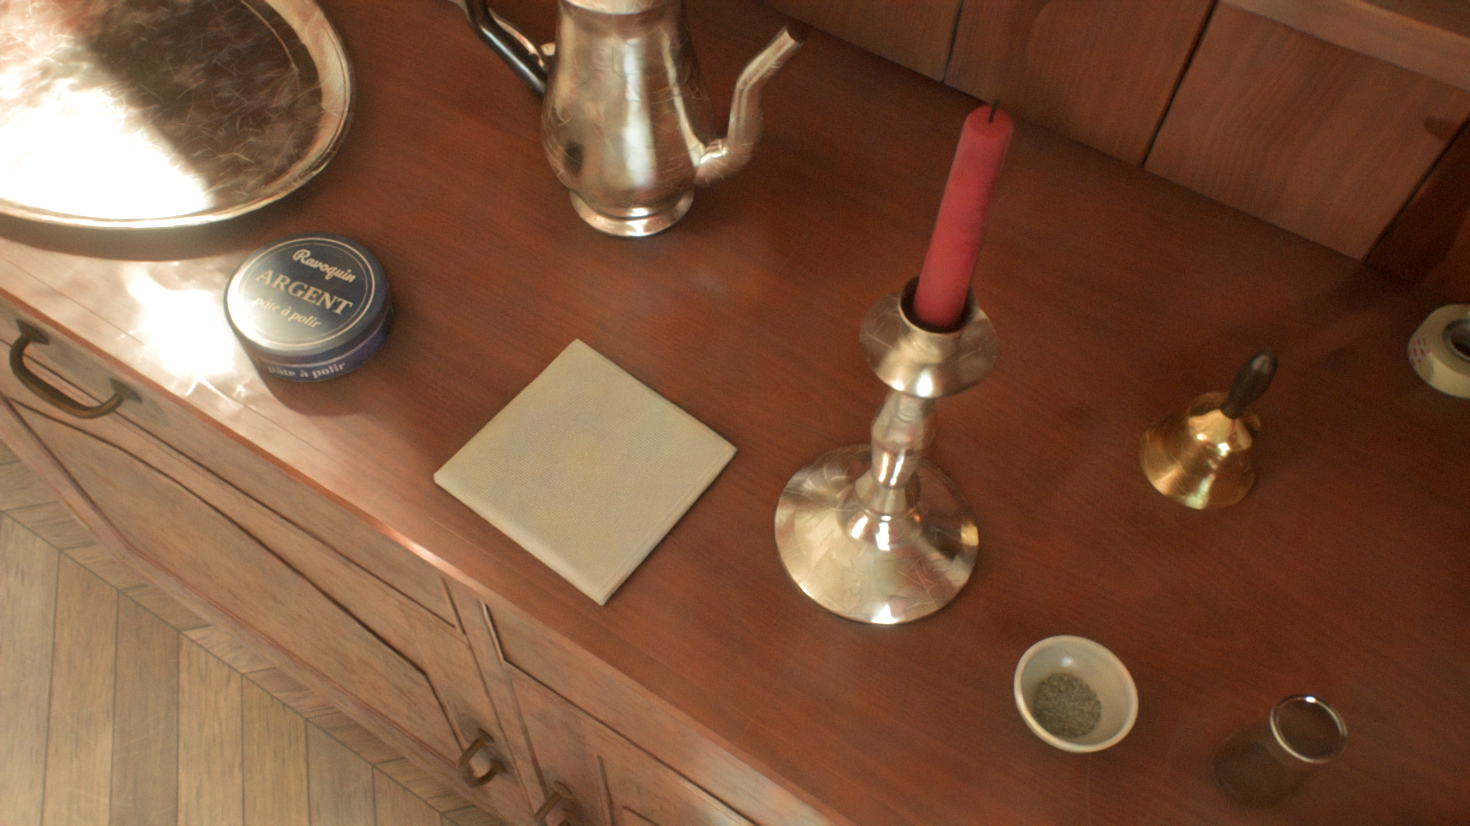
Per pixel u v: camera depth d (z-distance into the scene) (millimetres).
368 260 792
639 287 824
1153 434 757
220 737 1605
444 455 758
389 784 1575
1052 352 799
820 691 684
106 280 823
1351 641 702
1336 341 805
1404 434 770
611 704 818
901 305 545
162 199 854
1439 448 765
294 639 1356
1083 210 859
